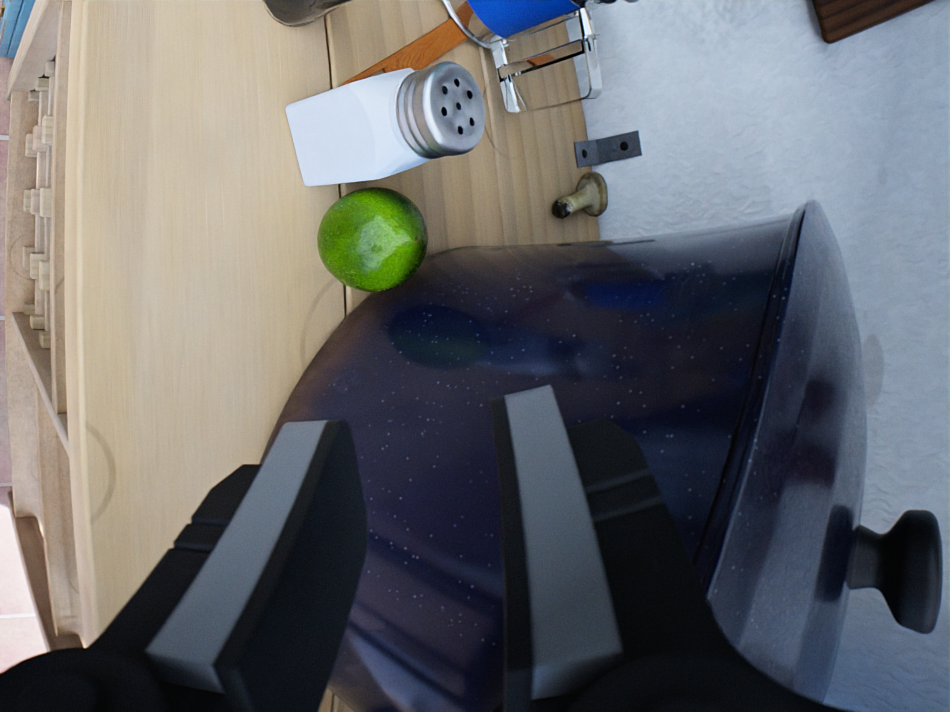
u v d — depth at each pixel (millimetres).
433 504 125
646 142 352
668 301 124
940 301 94
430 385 170
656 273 142
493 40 355
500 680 59
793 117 236
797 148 228
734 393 75
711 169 293
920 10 146
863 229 163
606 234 369
